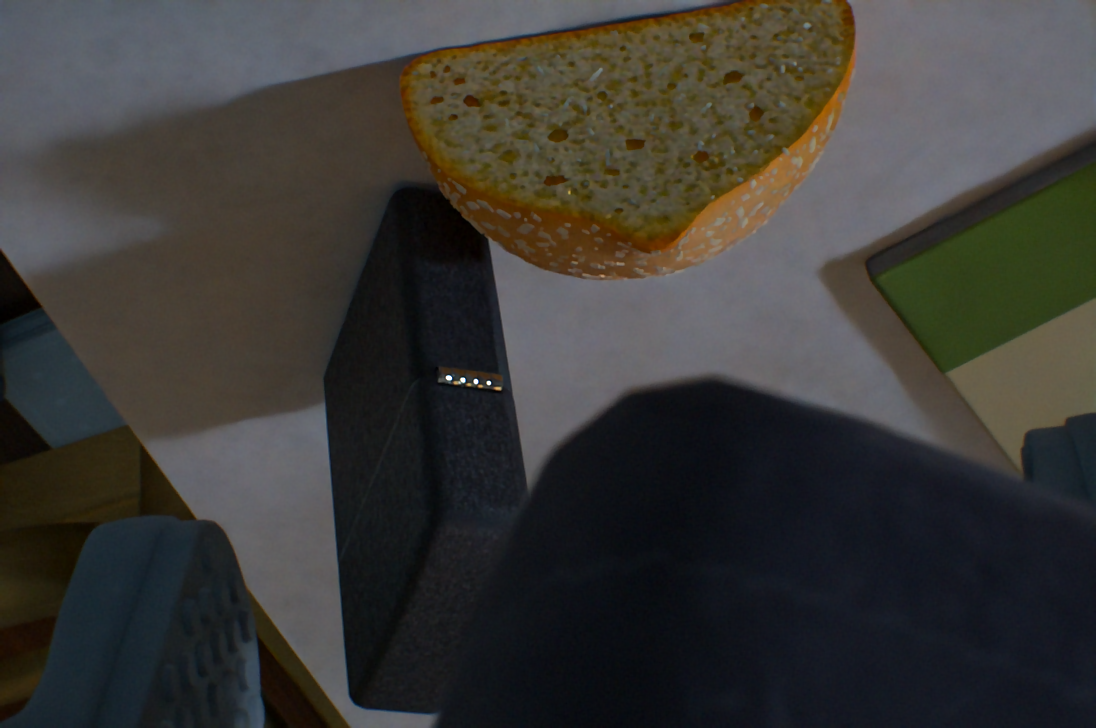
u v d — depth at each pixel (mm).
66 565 423
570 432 326
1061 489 170
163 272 293
